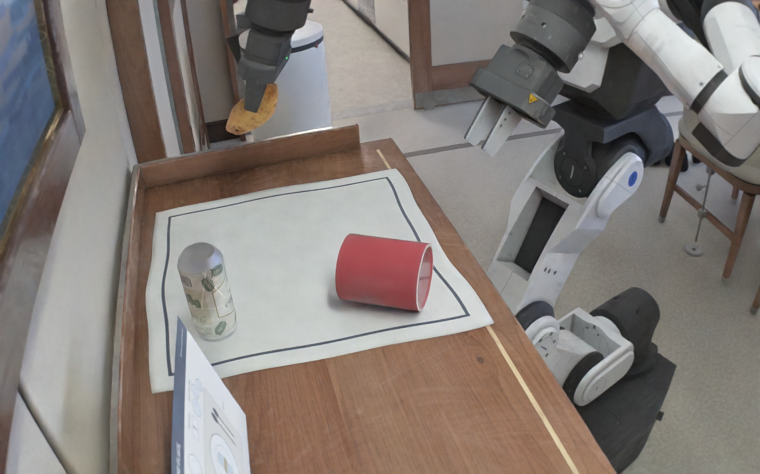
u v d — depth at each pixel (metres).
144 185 1.077
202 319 0.726
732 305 1.995
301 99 2.555
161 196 1.053
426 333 0.739
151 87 1.107
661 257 2.261
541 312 1.161
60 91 0.563
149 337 0.757
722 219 2.440
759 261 2.181
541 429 0.608
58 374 0.492
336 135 1.122
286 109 2.559
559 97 3.570
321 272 0.850
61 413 0.473
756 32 0.702
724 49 0.715
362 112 3.511
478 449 0.596
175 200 1.038
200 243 0.723
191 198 1.039
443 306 0.777
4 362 0.310
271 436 0.625
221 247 0.913
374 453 0.601
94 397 0.586
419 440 0.611
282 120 2.584
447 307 0.775
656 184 2.705
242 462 0.578
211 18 2.989
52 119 0.534
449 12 3.246
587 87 1.017
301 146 1.116
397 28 4.080
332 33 4.886
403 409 0.647
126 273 0.797
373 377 0.687
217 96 3.207
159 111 1.692
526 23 0.724
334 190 1.027
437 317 0.761
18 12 0.455
